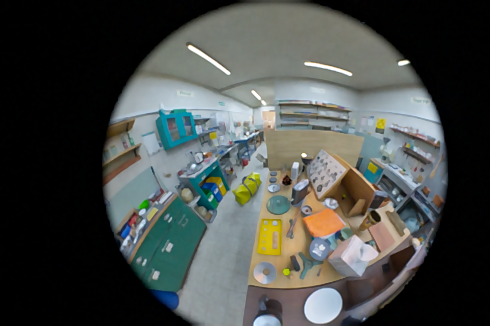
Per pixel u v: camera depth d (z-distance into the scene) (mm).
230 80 1448
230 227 1205
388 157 954
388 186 968
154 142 549
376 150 1511
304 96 1905
